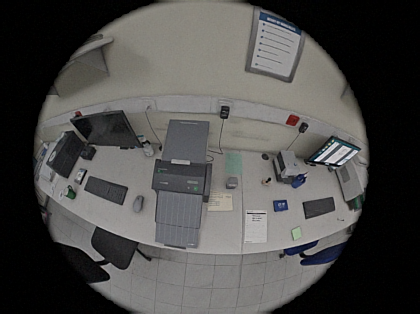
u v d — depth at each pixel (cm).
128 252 74.7
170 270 101.1
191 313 67.8
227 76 52.8
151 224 66.1
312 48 26.6
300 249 73.1
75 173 81.7
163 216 63.0
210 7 23.6
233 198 76.4
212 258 110.8
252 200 75.4
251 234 63.4
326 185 78.7
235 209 72.5
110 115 53.9
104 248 72.0
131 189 77.9
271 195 76.9
